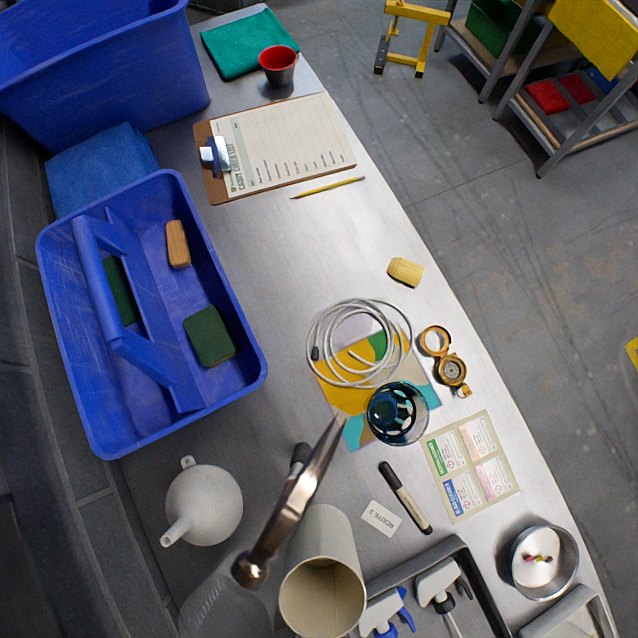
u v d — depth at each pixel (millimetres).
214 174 671
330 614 367
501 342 1492
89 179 585
